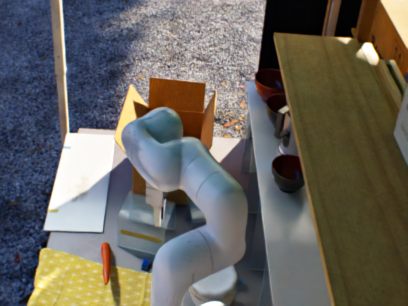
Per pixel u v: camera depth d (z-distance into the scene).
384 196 0.994
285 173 1.526
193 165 1.054
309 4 1.955
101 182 1.891
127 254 1.669
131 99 1.936
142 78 3.755
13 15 4.297
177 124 1.152
